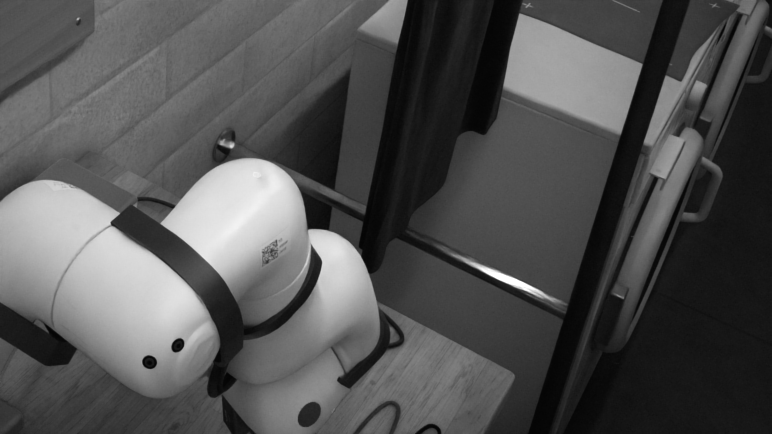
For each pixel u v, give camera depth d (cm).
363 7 207.2
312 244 75.9
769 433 215.5
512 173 172.8
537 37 180.0
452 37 129.3
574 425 214.6
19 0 114.4
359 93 184.6
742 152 294.1
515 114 167.8
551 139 165.8
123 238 63.2
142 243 62.2
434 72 130.3
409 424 106.9
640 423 215.8
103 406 106.7
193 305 59.9
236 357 72.7
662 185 163.6
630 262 178.6
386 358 113.9
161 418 105.9
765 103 314.9
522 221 175.6
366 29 179.1
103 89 138.6
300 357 73.6
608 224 136.3
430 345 115.7
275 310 68.4
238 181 65.3
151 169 157.2
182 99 157.6
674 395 222.3
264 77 179.9
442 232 186.7
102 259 61.9
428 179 145.9
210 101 165.5
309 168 212.4
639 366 228.3
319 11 189.8
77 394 107.8
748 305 245.2
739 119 307.3
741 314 242.7
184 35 151.6
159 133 155.1
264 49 175.7
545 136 166.3
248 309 67.9
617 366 228.0
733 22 219.9
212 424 105.7
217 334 61.3
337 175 195.8
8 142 125.1
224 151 173.1
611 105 164.3
